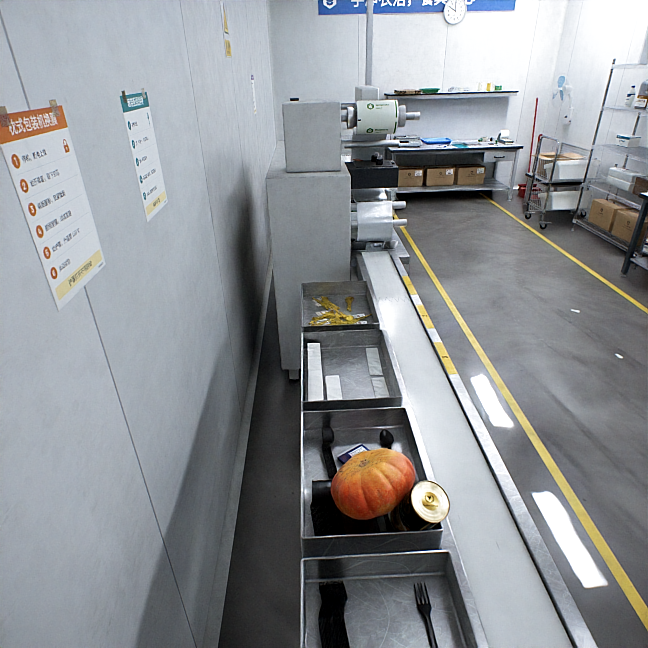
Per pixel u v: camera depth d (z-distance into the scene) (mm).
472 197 6790
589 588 1729
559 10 6089
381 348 1609
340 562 867
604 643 1565
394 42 6180
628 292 3909
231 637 1609
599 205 4995
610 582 1747
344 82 6387
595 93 5545
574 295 3884
